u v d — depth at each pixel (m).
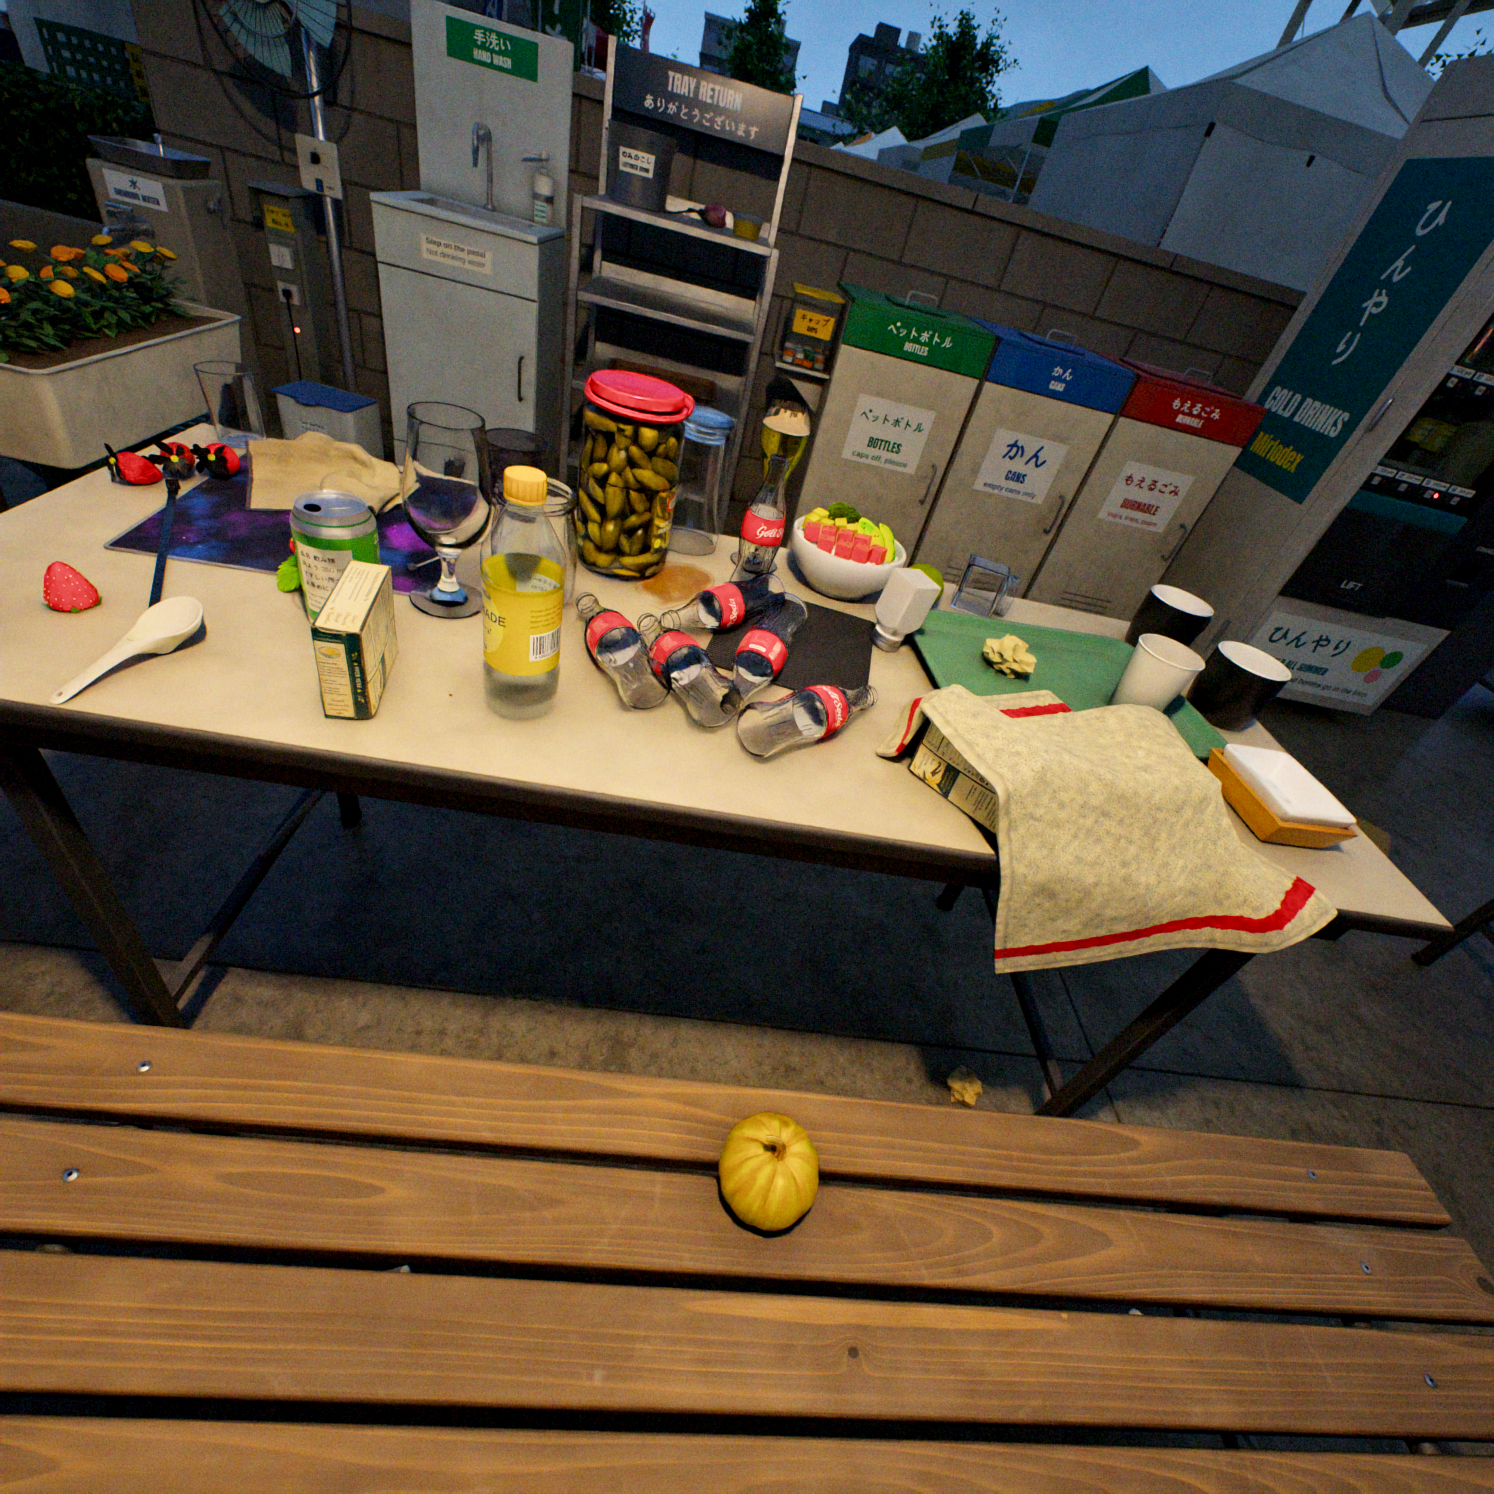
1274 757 0.796
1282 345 2.484
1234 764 0.773
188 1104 0.589
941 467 2.354
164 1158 0.558
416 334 2.135
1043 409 2.241
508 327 2.125
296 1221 0.546
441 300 2.080
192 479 0.824
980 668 0.891
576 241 1.958
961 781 0.651
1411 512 2.195
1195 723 0.882
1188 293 2.671
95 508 0.733
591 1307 0.546
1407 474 2.150
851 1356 0.558
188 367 1.581
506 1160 0.610
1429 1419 0.614
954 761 0.649
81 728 0.526
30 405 1.262
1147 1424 0.568
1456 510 2.252
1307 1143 0.799
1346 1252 0.712
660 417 0.745
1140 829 0.627
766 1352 0.548
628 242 2.567
